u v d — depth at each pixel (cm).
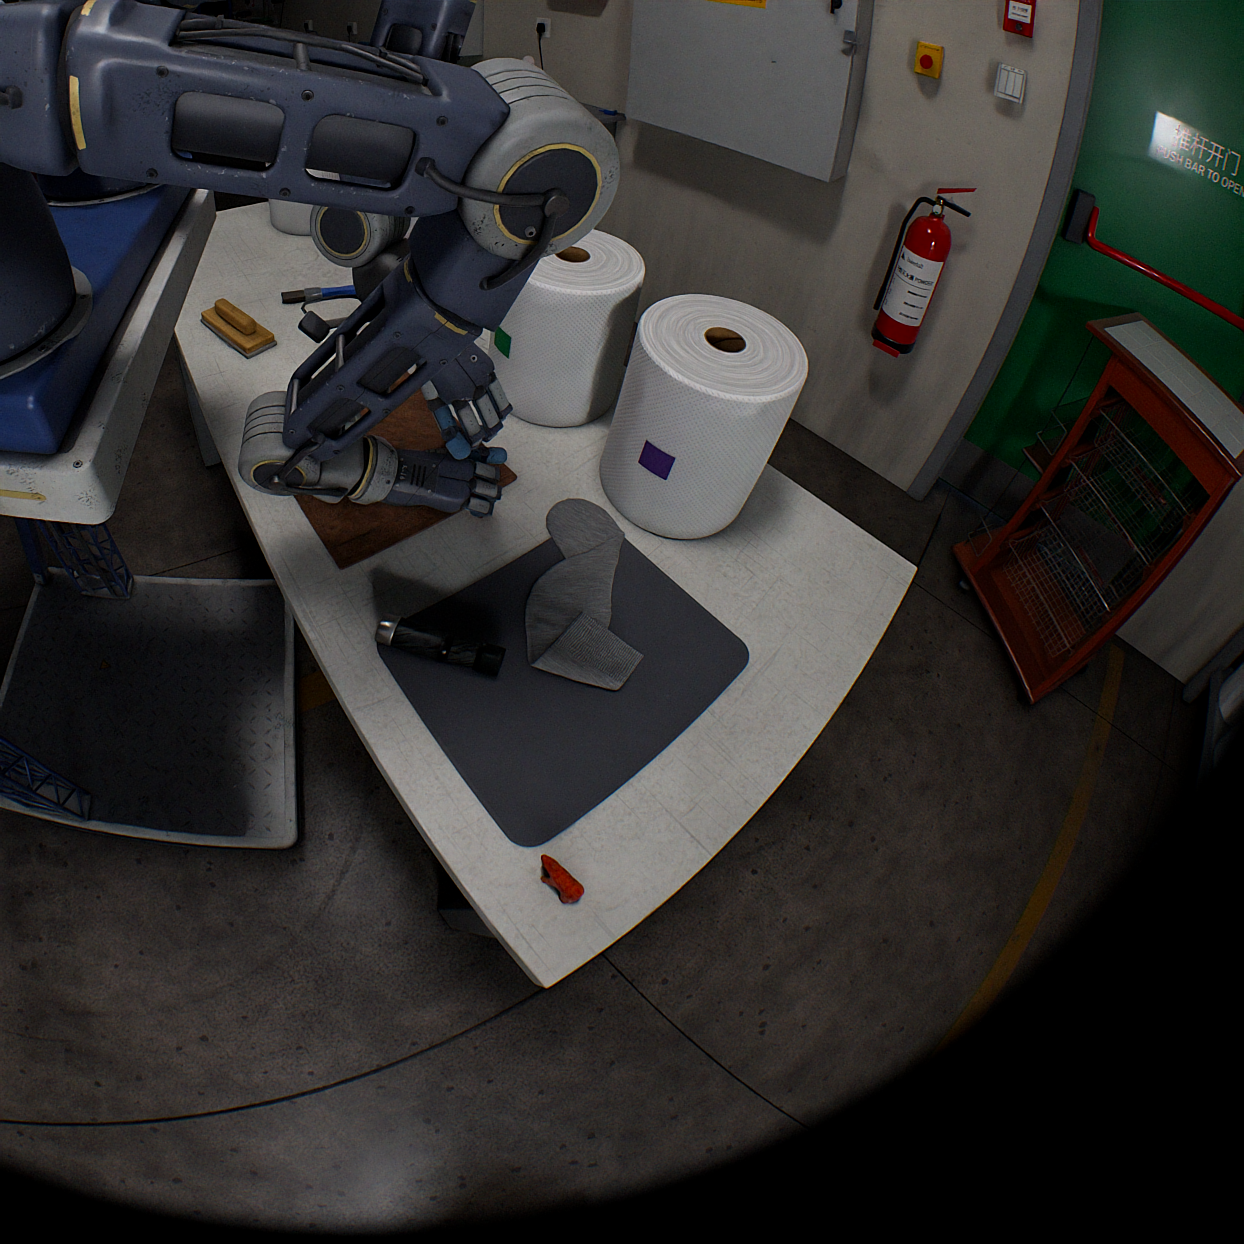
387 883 56.2
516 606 47.0
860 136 128.3
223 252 123.1
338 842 64.7
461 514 59.1
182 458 166.0
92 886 48.7
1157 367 36.2
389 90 27.1
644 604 44.7
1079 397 70.1
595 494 59.7
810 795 51.5
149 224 46.7
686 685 35.3
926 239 102.5
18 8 22.5
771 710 30.2
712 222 185.3
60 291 30.9
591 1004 25.5
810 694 30.1
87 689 79.4
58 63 23.7
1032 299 87.8
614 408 73.3
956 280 104.0
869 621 34.3
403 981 36.2
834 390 144.5
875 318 130.0
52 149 24.6
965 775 33.4
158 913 46.3
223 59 25.0
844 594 38.5
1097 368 65.2
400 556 54.1
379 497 47.3
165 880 53.4
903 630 77.2
